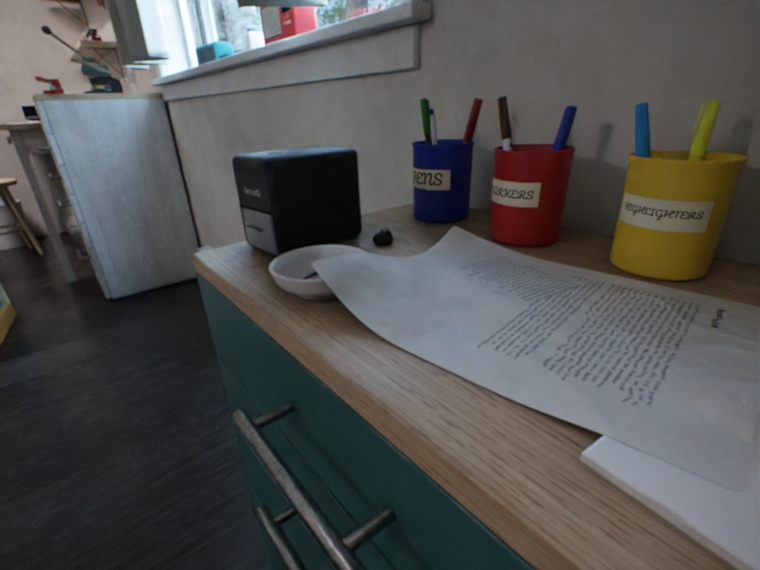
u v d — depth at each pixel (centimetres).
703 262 34.1
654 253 34.4
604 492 16.5
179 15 165.6
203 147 155.5
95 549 78.7
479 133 58.4
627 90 42.8
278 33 94.0
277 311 32.4
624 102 43.3
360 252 35.3
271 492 50.6
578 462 17.9
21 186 276.9
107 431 108.0
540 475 17.4
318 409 29.3
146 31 129.2
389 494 24.2
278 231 41.4
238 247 47.9
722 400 20.3
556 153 39.8
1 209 254.6
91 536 81.2
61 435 107.3
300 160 40.8
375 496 25.9
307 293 32.4
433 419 20.7
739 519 14.7
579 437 19.2
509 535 16.5
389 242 46.5
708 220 32.2
